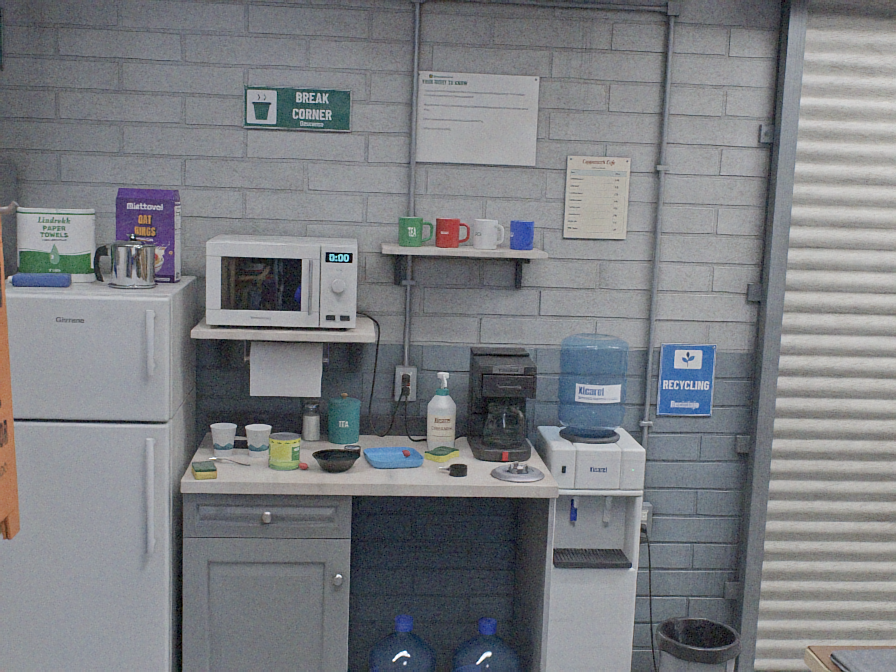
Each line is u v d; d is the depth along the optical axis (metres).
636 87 3.887
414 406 3.989
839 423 4.080
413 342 3.958
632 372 4.037
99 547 3.338
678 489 4.119
